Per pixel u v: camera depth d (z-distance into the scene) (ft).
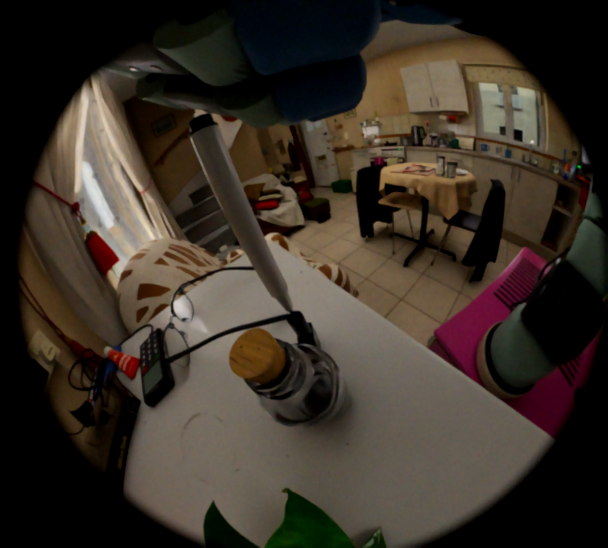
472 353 0.816
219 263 2.991
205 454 0.228
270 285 0.256
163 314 0.780
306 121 10.496
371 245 5.606
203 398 0.374
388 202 4.356
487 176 3.293
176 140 4.755
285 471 0.204
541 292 0.309
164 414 0.316
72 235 0.512
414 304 3.447
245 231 0.197
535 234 2.469
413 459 0.168
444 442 0.168
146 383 0.373
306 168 13.718
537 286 0.376
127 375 0.426
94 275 0.790
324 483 0.172
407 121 5.503
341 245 6.063
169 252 1.709
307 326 0.358
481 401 0.192
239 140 6.727
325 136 10.312
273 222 6.858
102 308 0.830
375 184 5.047
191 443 0.249
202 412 0.335
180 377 0.440
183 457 0.205
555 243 1.932
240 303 0.686
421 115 4.749
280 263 0.842
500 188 1.707
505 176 2.690
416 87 3.432
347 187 10.934
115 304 1.055
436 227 5.467
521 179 2.204
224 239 5.594
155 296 1.106
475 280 2.959
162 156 4.729
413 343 0.381
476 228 2.658
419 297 3.538
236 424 0.308
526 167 1.812
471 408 0.195
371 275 4.538
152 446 0.203
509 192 2.836
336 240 6.419
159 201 3.581
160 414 0.313
